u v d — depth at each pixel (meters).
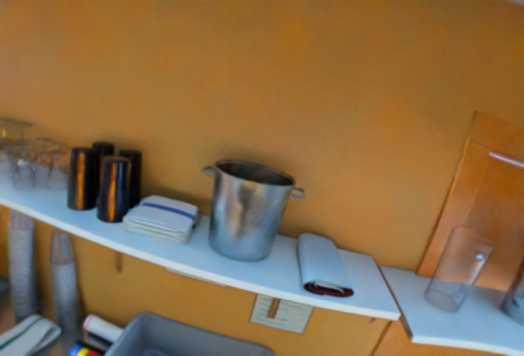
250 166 0.750
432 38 0.654
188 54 0.725
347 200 0.785
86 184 0.643
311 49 0.696
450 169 0.735
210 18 0.696
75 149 0.624
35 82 0.781
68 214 0.613
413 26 0.652
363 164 0.756
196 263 0.582
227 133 0.769
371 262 0.775
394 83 0.696
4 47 0.760
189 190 0.820
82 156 0.619
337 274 0.598
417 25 0.650
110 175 0.611
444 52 0.659
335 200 0.788
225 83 0.737
